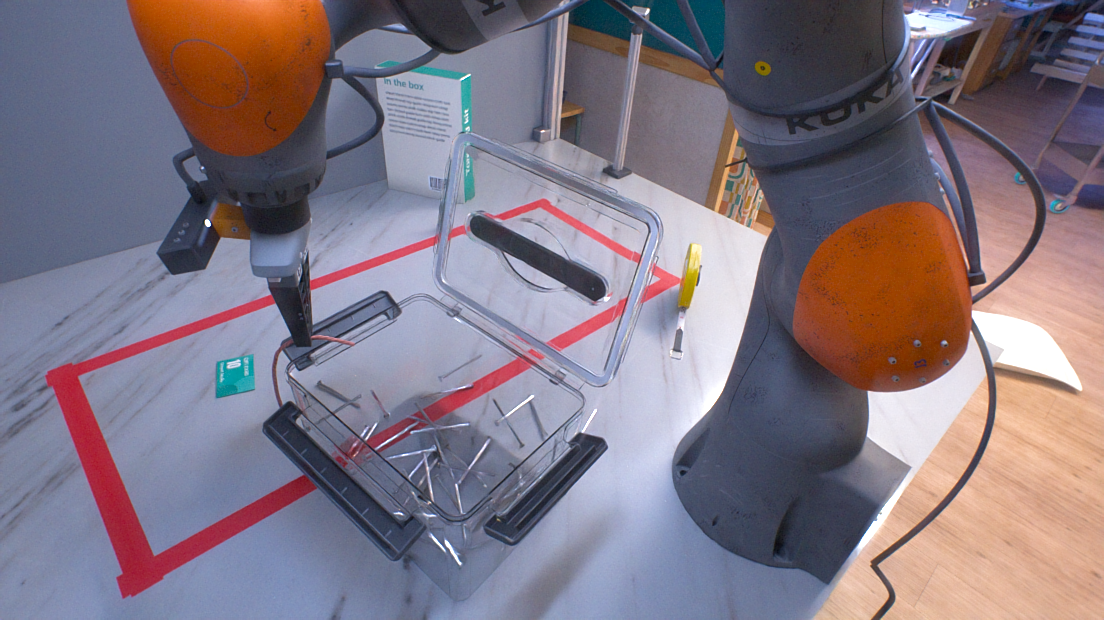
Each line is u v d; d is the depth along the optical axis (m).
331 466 0.617
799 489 0.674
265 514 0.731
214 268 1.144
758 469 0.683
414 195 1.445
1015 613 1.597
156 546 0.689
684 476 0.785
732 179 2.105
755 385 0.674
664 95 2.089
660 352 1.030
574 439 0.662
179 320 1.014
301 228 0.548
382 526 0.570
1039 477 1.984
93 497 0.735
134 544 0.689
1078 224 3.605
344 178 1.426
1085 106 5.796
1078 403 2.295
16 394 0.859
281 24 0.397
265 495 0.753
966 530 1.798
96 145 1.058
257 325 1.017
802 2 0.366
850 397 0.657
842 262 0.478
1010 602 1.622
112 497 0.736
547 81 1.706
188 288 1.088
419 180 1.421
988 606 1.608
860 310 0.486
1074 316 2.785
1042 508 1.882
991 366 0.661
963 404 0.975
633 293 0.639
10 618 0.617
